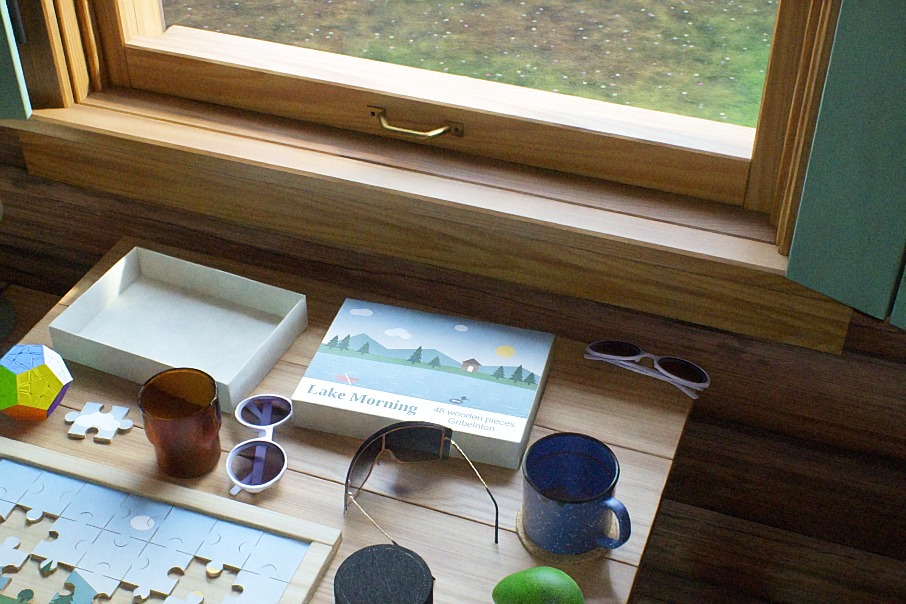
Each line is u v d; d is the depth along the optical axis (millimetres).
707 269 1327
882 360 1415
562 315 1517
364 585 1016
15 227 1763
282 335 1439
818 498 1530
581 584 1195
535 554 1220
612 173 1418
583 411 1381
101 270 1581
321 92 1494
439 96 1455
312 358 1450
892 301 1206
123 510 1254
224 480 1301
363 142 1497
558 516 1179
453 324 1434
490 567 1211
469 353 1395
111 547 1217
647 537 1241
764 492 1555
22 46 1523
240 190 1540
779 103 1296
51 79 1538
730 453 1548
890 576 1588
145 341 1469
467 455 1318
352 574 1025
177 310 1514
